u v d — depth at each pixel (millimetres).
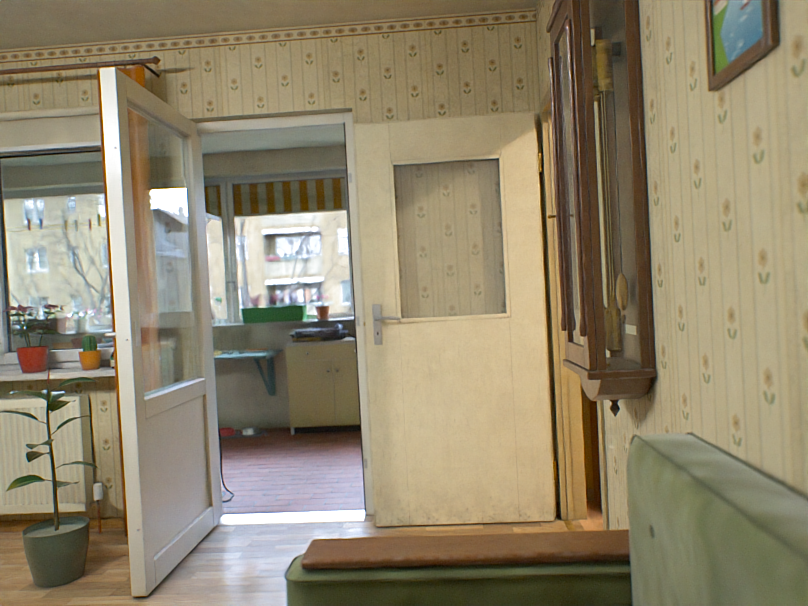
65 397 3367
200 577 2790
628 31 1694
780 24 1022
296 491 3987
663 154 1573
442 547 1362
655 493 1061
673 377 1584
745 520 782
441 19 3330
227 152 6044
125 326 2583
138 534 2597
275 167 6020
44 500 3381
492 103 3324
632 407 1947
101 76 2568
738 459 1021
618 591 1287
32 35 3313
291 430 5689
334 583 1322
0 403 3384
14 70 3239
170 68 3418
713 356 1342
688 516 919
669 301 1584
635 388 1757
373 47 3354
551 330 3257
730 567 790
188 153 3337
